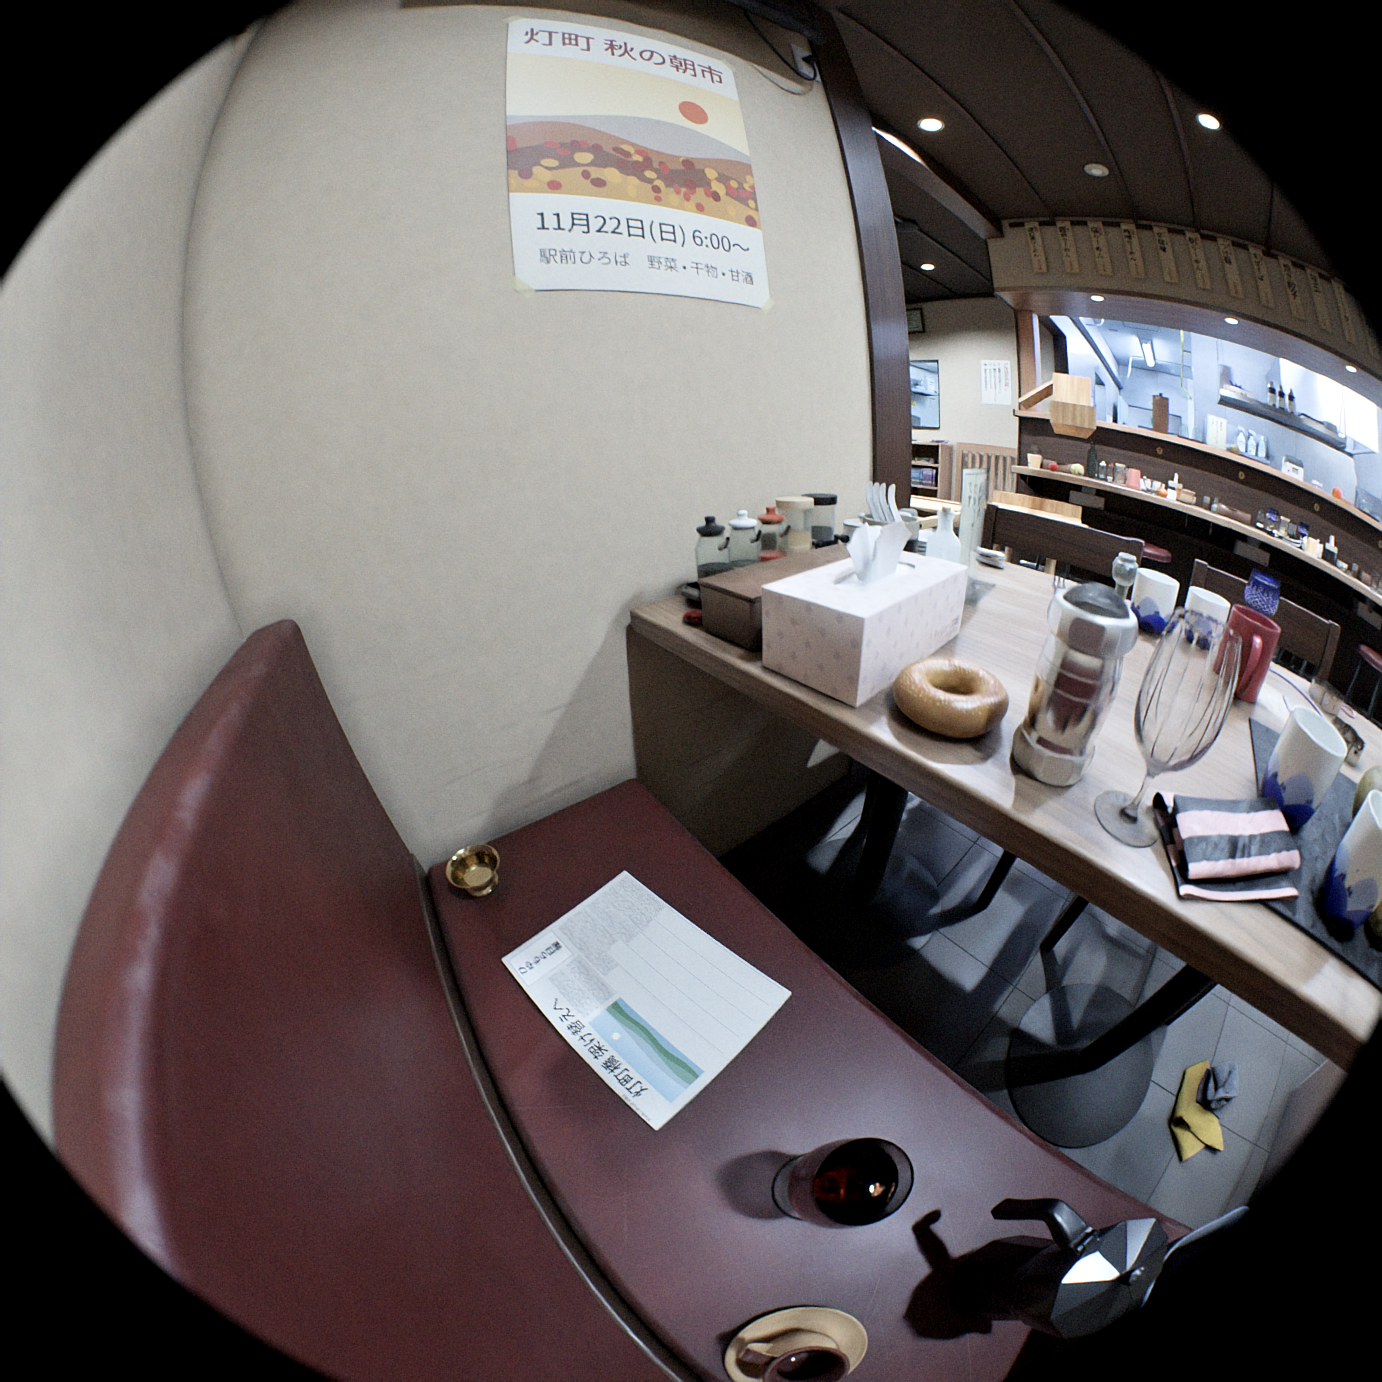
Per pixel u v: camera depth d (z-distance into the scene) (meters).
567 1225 0.215
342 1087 0.134
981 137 0.694
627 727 0.761
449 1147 0.181
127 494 0.169
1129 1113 0.302
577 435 0.542
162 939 0.080
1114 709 0.324
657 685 0.764
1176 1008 0.291
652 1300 0.139
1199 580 0.538
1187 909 0.143
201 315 0.219
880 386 0.782
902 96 0.603
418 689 0.548
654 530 0.656
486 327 0.423
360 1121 0.126
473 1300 0.062
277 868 0.199
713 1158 0.272
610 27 0.208
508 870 0.611
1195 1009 0.393
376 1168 0.106
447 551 0.510
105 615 0.146
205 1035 0.074
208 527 0.328
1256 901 0.113
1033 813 0.248
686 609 0.637
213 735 0.188
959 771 0.297
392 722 0.541
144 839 0.106
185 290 0.187
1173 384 3.147
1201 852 0.153
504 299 0.418
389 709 0.534
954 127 0.695
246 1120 0.063
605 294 0.476
